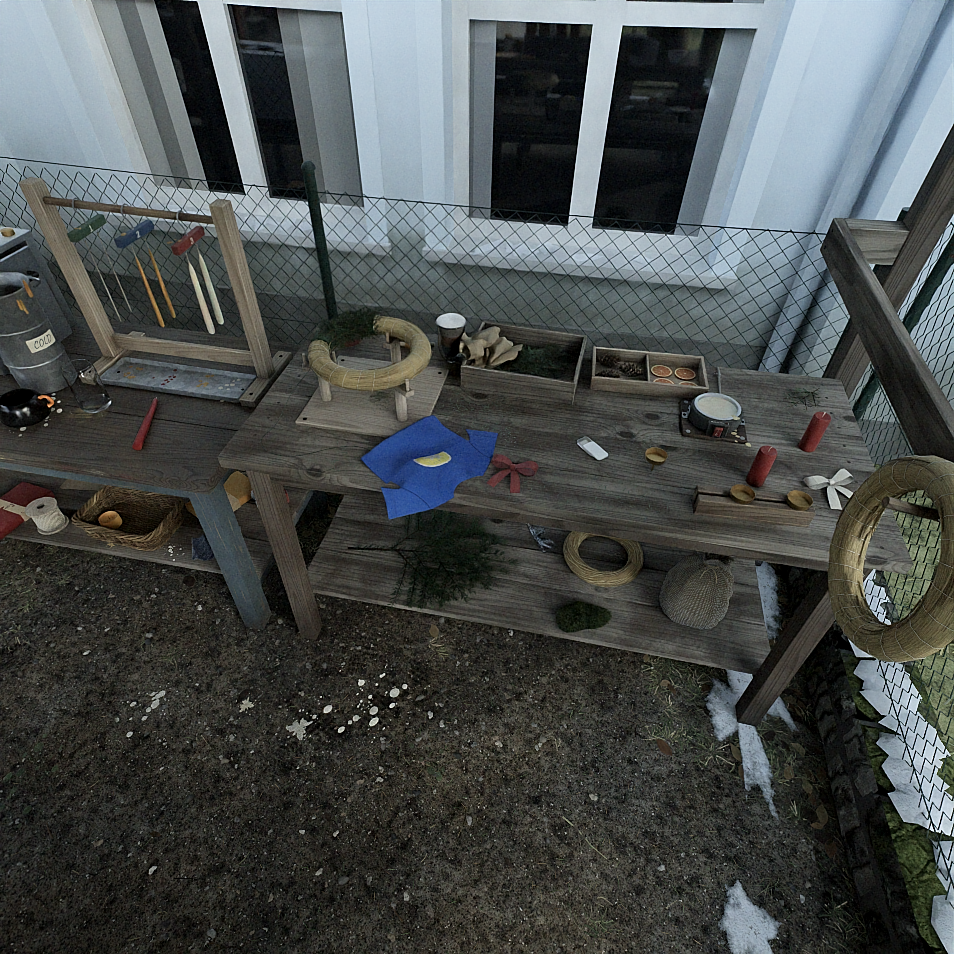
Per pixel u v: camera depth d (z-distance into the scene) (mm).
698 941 1472
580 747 1784
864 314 1254
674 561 2024
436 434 1499
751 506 1285
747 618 1870
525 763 1750
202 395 1764
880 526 1310
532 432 1523
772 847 1613
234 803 1671
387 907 1509
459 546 1995
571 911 1507
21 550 2289
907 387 1054
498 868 1567
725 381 1688
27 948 1461
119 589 2166
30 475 2285
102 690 1900
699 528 1299
